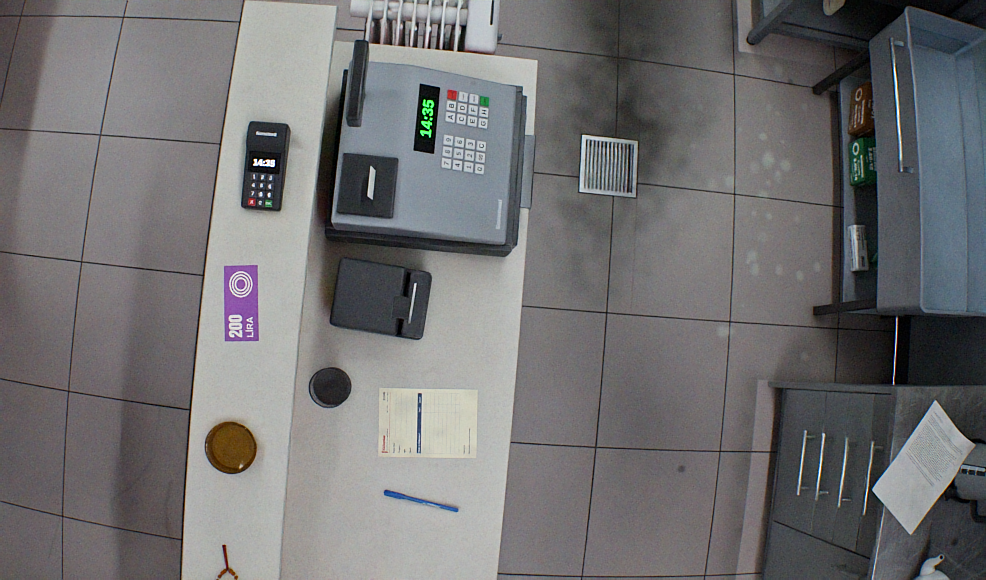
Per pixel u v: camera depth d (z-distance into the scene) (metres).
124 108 2.743
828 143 2.824
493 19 2.185
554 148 2.777
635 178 2.772
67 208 2.681
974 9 2.191
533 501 2.595
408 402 1.729
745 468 2.634
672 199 2.766
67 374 2.596
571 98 2.806
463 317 1.762
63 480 2.541
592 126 2.794
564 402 2.649
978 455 1.670
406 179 1.605
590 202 2.753
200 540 1.495
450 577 1.675
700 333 2.699
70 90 2.746
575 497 2.602
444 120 1.647
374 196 1.583
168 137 2.733
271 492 1.517
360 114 1.511
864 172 2.520
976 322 2.207
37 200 2.681
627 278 2.719
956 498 1.730
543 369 2.663
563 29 2.844
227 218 1.594
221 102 2.758
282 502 1.515
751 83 2.844
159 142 2.729
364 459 1.708
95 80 2.754
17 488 2.524
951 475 1.734
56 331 2.616
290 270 1.583
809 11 2.721
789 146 2.815
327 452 1.707
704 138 2.804
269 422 1.537
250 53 1.647
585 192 2.759
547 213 2.741
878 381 2.695
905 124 2.151
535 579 2.554
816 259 2.755
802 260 2.752
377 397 1.729
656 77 2.831
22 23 2.779
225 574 1.487
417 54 1.847
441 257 1.780
